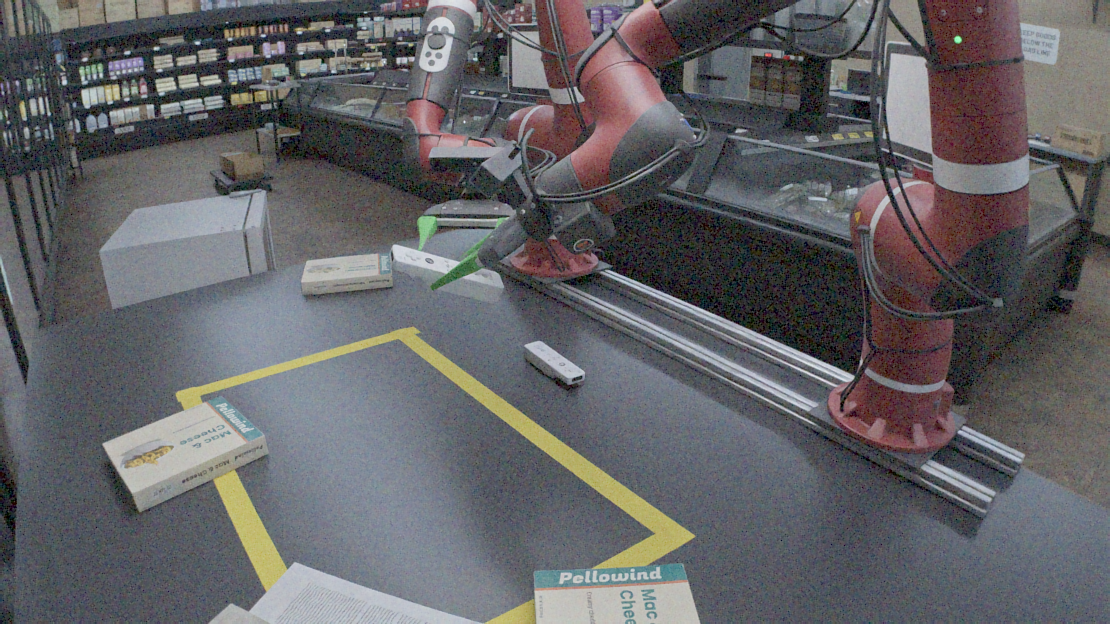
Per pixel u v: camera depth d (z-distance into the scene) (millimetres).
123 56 9189
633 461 958
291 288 1577
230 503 847
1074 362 2839
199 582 710
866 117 6272
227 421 970
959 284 597
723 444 994
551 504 870
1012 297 641
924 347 870
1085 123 4740
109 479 873
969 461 929
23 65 2964
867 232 782
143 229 1728
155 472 843
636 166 693
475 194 979
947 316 665
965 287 602
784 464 944
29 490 830
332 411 1072
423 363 1229
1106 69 4441
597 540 807
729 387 1152
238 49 10098
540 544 800
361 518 836
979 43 521
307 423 1037
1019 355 2916
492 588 732
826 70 3367
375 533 811
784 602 703
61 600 652
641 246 3503
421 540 802
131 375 1165
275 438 995
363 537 803
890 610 677
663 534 815
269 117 10438
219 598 691
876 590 708
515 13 4880
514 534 816
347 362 1229
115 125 8900
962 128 569
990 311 651
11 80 2427
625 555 782
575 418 1063
